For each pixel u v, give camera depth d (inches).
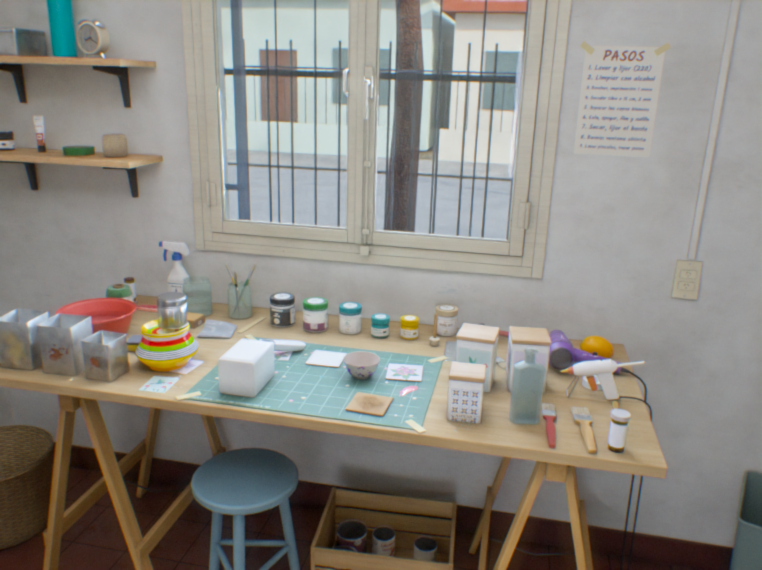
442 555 87.69
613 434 56.22
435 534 92.17
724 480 83.10
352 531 87.50
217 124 83.10
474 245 80.48
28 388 66.70
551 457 56.48
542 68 73.36
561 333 76.36
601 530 88.30
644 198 75.45
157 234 90.33
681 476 84.17
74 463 104.91
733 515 84.19
